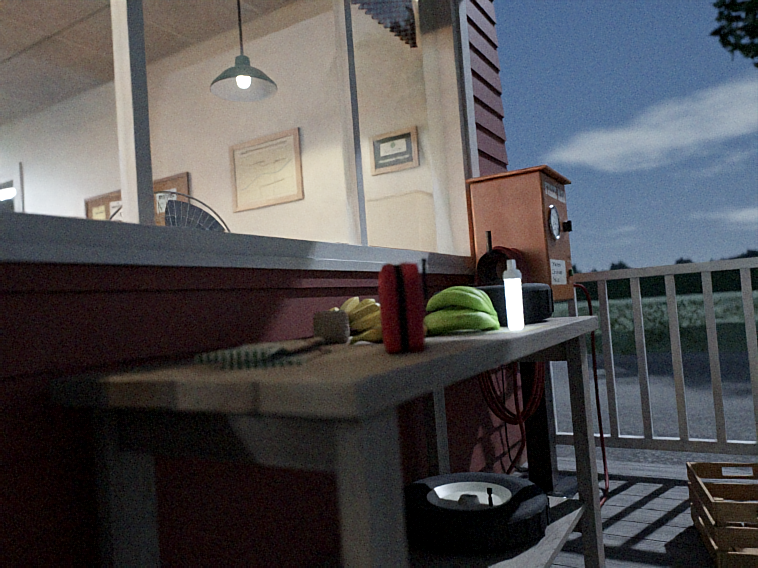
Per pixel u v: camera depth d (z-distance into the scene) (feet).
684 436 8.122
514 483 5.008
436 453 5.997
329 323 3.941
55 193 15.986
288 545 4.395
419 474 6.251
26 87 14.772
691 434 10.377
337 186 11.131
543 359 5.493
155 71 13.830
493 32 9.857
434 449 6.009
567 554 5.927
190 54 13.210
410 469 6.110
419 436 6.394
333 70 11.170
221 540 3.873
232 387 2.214
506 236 7.665
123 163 3.825
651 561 5.642
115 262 3.314
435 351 2.794
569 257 8.383
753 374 7.702
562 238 8.119
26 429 2.854
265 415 2.432
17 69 13.730
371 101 10.732
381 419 2.224
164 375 2.584
